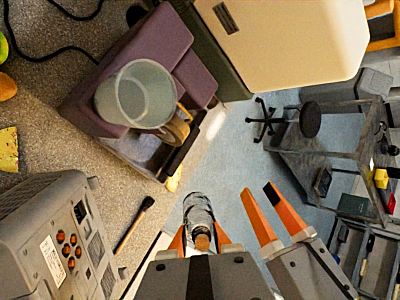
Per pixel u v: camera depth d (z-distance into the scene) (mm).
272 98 2540
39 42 462
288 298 264
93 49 524
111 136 380
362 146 1830
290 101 2778
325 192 2993
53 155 492
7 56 433
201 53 630
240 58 572
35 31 456
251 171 2411
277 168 2719
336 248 3885
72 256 370
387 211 2473
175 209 1835
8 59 434
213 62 635
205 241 224
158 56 406
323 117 3383
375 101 1989
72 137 512
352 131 4185
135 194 618
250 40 513
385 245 3606
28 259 278
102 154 556
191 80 480
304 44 456
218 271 135
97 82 349
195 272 127
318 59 467
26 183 413
